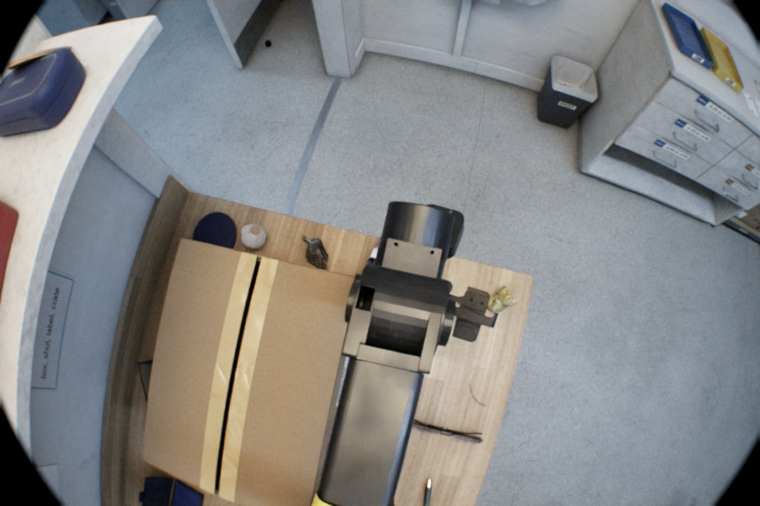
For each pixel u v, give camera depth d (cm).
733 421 131.6
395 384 24.4
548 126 180.3
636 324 152.3
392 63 190.6
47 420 37.5
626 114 121.6
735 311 151.1
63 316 44.1
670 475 127.7
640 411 140.3
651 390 142.9
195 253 50.9
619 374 146.2
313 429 44.5
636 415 139.9
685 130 106.3
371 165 173.7
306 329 48.1
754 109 81.9
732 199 121.4
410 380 24.5
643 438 136.1
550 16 136.5
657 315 153.1
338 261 71.5
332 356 47.2
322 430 44.5
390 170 173.0
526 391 146.1
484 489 134.2
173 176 70.1
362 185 171.0
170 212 71.0
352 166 173.6
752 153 93.4
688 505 119.1
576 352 150.0
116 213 55.8
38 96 17.6
